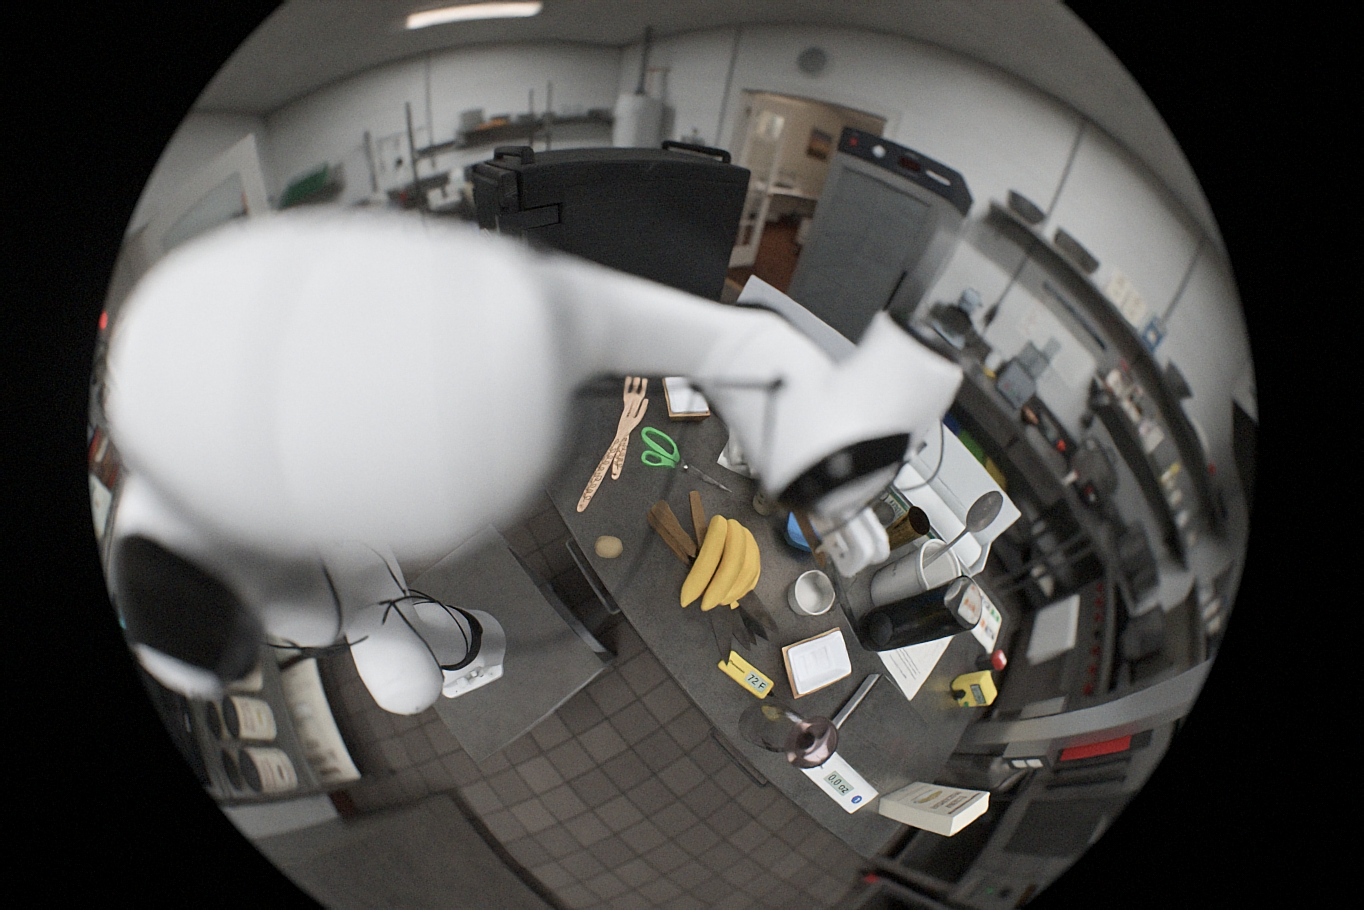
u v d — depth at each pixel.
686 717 1.018
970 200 1.017
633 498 0.644
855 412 0.171
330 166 1.315
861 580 0.583
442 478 0.060
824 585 0.549
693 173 0.578
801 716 0.404
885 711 0.370
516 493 0.086
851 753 0.325
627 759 0.876
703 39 1.567
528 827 0.582
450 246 0.064
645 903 0.370
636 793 0.778
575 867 0.480
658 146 2.859
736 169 0.624
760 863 0.538
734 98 1.870
